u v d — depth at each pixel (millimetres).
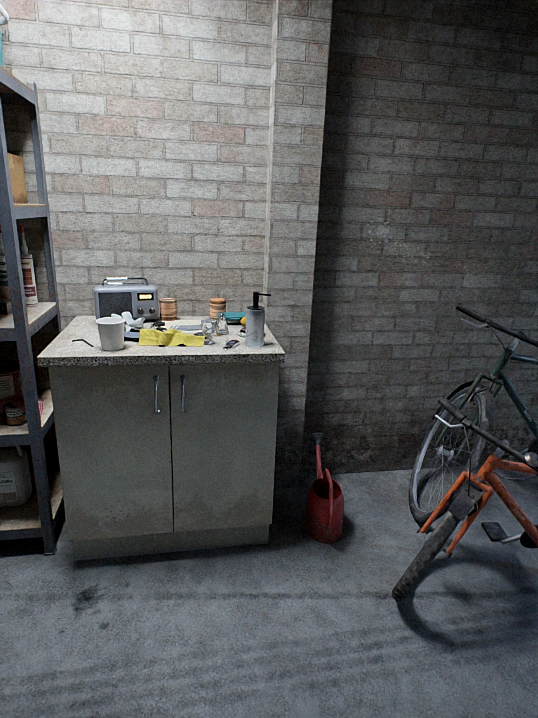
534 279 2392
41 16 1703
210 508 1825
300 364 2202
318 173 1945
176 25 1784
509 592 1793
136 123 1863
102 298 1878
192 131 1907
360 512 2236
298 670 1457
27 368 1642
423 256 2249
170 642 1533
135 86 1823
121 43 1771
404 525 2155
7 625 1571
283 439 2312
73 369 1562
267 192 2005
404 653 1527
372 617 1658
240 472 1798
